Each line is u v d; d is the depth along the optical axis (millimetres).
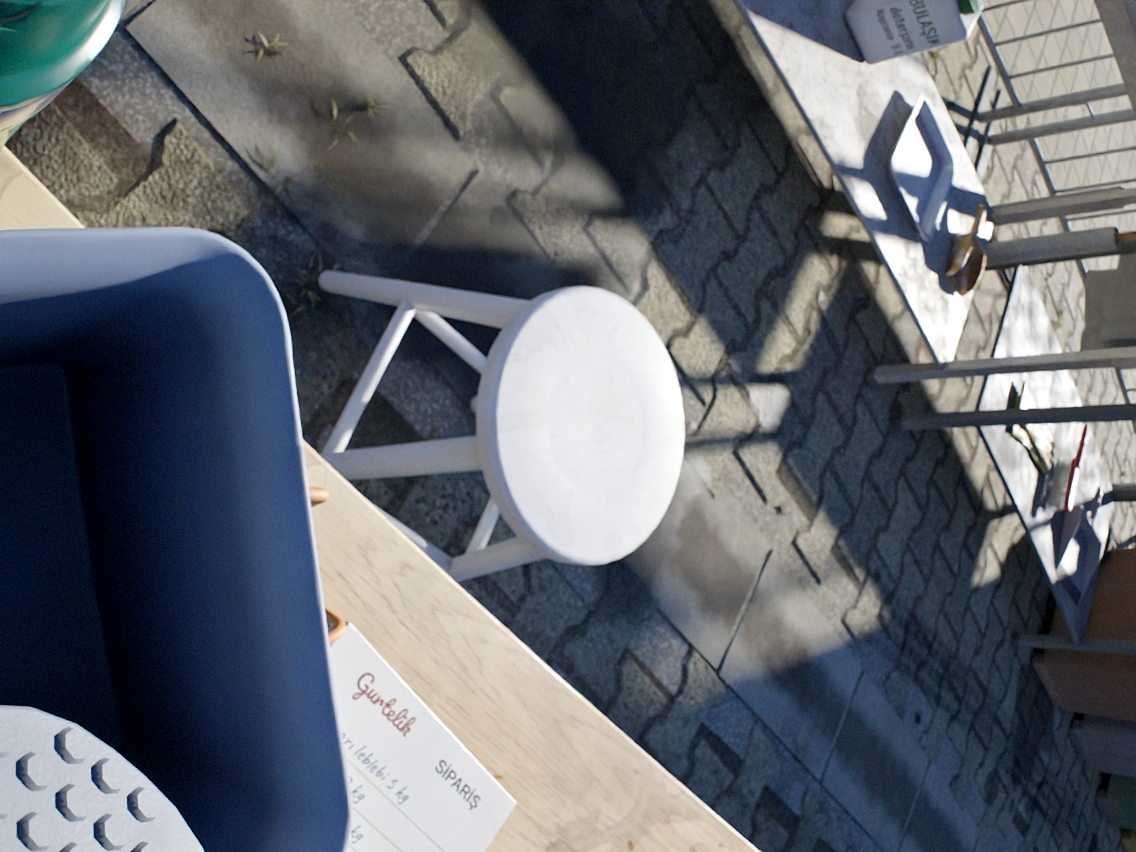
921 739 2551
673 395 1153
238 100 1272
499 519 1563
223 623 322
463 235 1534
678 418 1158
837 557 2261
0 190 368
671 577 1849
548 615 1627
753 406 2041
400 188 1455
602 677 1710
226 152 1263
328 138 1371
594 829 589
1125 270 2189
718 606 1947
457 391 1513
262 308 301
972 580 2778
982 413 2288
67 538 382
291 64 1330
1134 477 4047
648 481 1121
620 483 1091
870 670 2364
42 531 375
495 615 1551
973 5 1822
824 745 2211
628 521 1096
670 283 1869
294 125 1333
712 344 1947
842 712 2269
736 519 1989
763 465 2054
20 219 374
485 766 533
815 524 2187
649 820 624
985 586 2846
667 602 1836
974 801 2818
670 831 638
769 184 2110
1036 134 2862
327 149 1369
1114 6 1381
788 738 2104
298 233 1337
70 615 381
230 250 292
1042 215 2381
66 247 259
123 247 271
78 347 359
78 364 373
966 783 2760
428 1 1494
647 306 1818
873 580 2366
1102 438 3720
